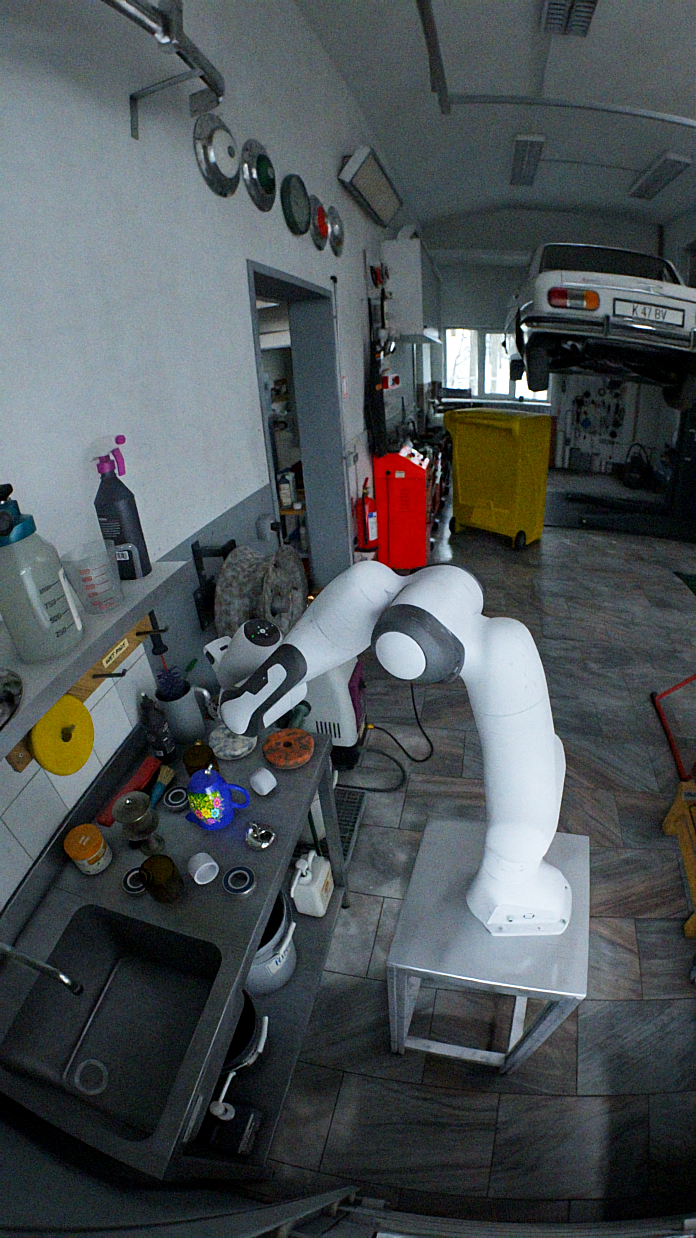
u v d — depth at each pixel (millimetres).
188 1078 624
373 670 3099
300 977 1421
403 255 3288
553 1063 1255
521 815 664
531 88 2028
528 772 666
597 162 3187
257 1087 1125
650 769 2271
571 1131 1061
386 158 3169
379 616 673
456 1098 1202
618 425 7311
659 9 818
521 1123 1110
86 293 804
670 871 1789
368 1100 1214
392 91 2041
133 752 1239
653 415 7158
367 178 2242
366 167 2116
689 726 2500
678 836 1825
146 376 1094
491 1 1059
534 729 645
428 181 3928
